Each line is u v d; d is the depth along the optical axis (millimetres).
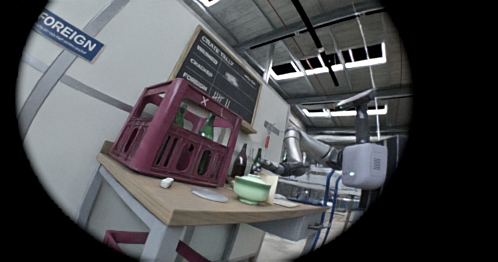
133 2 843
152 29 910
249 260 1325
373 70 5333
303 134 899
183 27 1061
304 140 890
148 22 896
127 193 389
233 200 473
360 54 5133
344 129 9929
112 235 504
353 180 630
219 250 1048
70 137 607
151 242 250
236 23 5373
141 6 874
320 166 6420
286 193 4071
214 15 5255
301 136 903
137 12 855
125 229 683
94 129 673
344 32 4477
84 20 676
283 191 3963
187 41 1072
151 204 283
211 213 295
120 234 528
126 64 796
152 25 912
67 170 580
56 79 592
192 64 1057
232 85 1310
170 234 255
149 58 882
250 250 1282
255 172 598
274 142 1707
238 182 515
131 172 451
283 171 631
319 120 10443
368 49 4836
